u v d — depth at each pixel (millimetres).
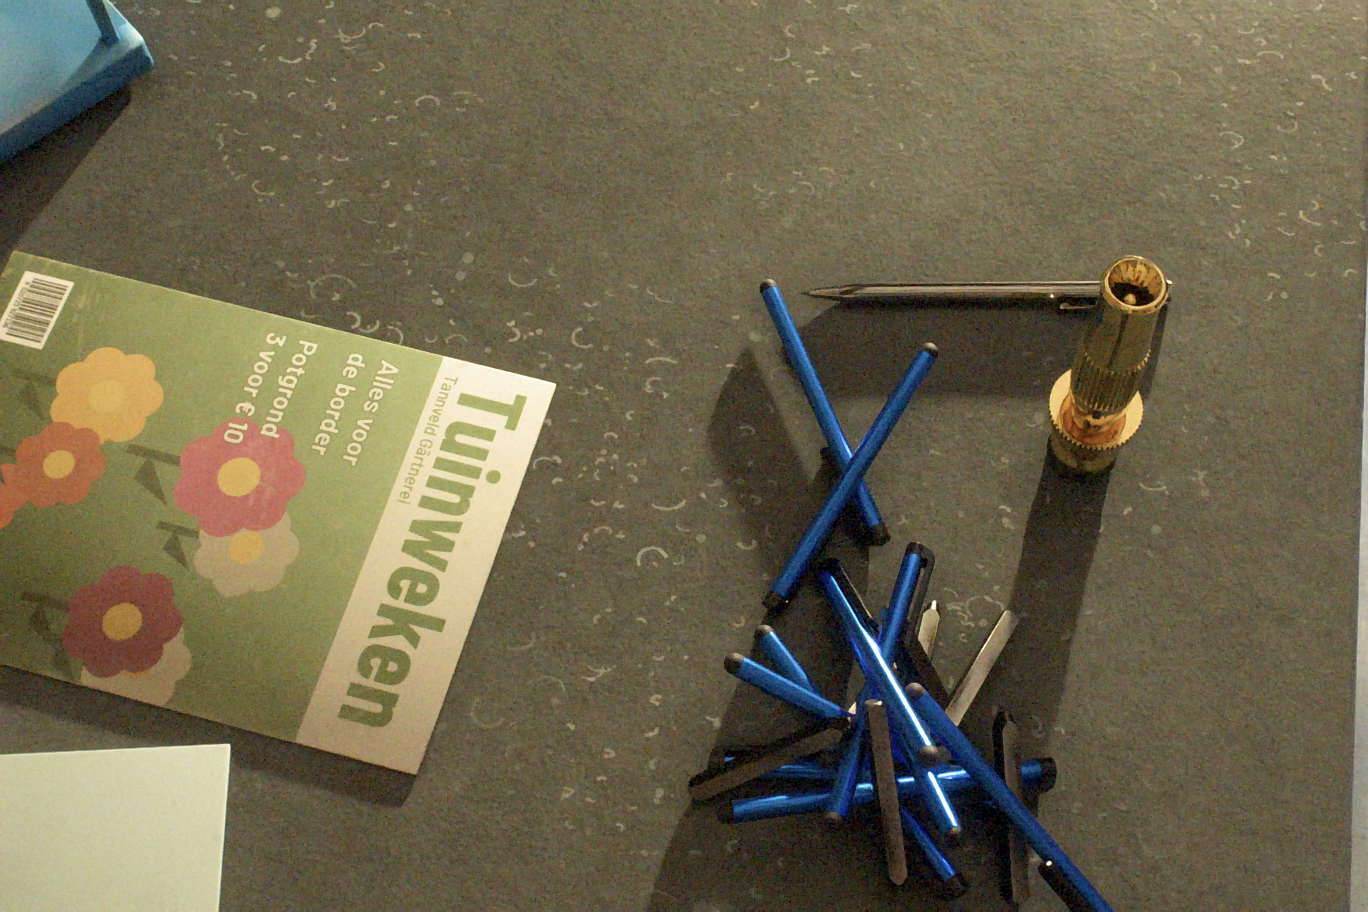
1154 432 745
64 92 788
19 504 725
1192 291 773
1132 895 667
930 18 831
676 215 786
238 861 669
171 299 764
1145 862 672
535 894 665
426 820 676
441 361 753
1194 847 674
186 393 746
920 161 798
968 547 723
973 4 834
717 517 727
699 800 676
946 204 789
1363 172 799
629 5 832
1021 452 741
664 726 692
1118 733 692
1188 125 808
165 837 670
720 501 730
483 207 787
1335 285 775
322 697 693
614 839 674
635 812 678
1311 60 823
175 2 830
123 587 711
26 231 779
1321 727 694
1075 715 695
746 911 663
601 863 670
